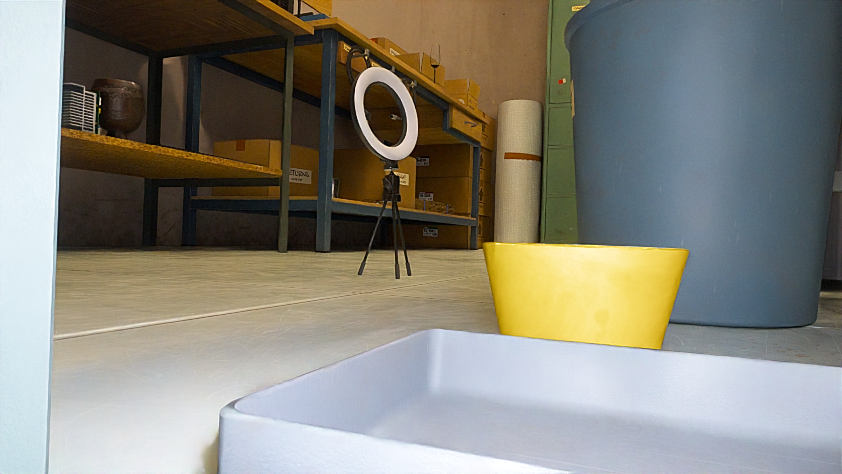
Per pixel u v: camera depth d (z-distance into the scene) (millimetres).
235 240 2758
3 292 83
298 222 3219
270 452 113
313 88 3019
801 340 426
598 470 161
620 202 521
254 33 2010
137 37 2093
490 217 4391
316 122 3352
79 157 1634
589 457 170
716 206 475
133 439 182
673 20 481
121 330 374
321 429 110
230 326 404
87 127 1367
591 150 553
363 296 635
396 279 907
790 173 471
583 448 178
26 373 86
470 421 200
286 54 1958
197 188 2528
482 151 4133
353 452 106
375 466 105
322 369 159
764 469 166
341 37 2183
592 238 558
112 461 164
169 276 819
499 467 96
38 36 86
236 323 418
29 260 86
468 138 3562
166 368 276
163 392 235
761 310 477
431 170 3984
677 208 487
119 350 313
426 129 3346
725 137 470
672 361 204
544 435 188
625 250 252
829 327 506
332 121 2143
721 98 469
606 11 526
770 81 463
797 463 171
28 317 86
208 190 2588
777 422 192
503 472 96
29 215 86
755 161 468
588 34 550
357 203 2341
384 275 991
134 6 1802
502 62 4375
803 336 447
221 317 445
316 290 684
